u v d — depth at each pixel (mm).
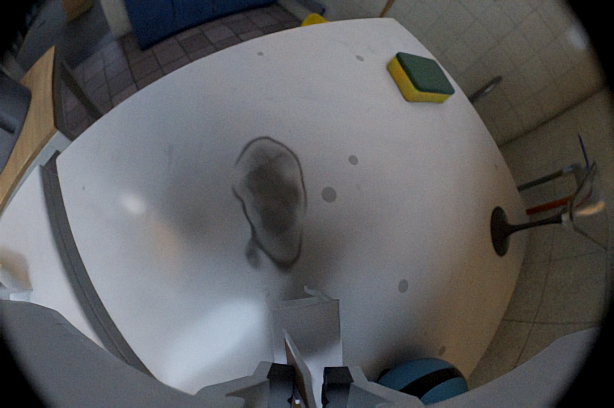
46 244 103
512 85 602
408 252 190
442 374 103
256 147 178
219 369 127
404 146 220
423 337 172
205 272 145
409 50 288
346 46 244
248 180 170
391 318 170
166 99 169
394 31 296
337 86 218
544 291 189
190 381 117
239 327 141
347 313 162
